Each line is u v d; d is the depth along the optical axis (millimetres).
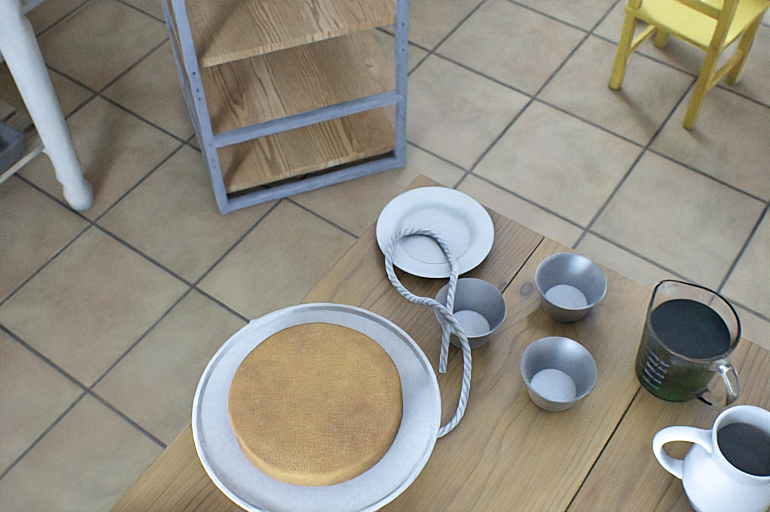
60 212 2333
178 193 2367
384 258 1273
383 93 2212
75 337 2101
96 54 2710
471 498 1058
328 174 2365
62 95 2603
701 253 2226
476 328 1198
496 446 1097
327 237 2272
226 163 2340
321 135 2397
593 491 1060
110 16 2820
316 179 2355
